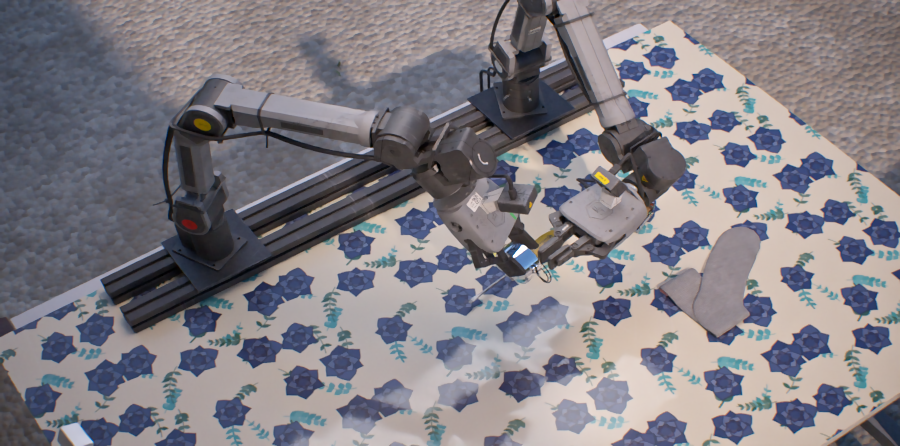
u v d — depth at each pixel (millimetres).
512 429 1967
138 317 2091
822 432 1933
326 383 2037
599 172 1913
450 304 2128
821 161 2299
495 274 2165
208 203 2049
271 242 2188
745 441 1931
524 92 2295
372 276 2174
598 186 1995
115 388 2046
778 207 2232
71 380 2060
